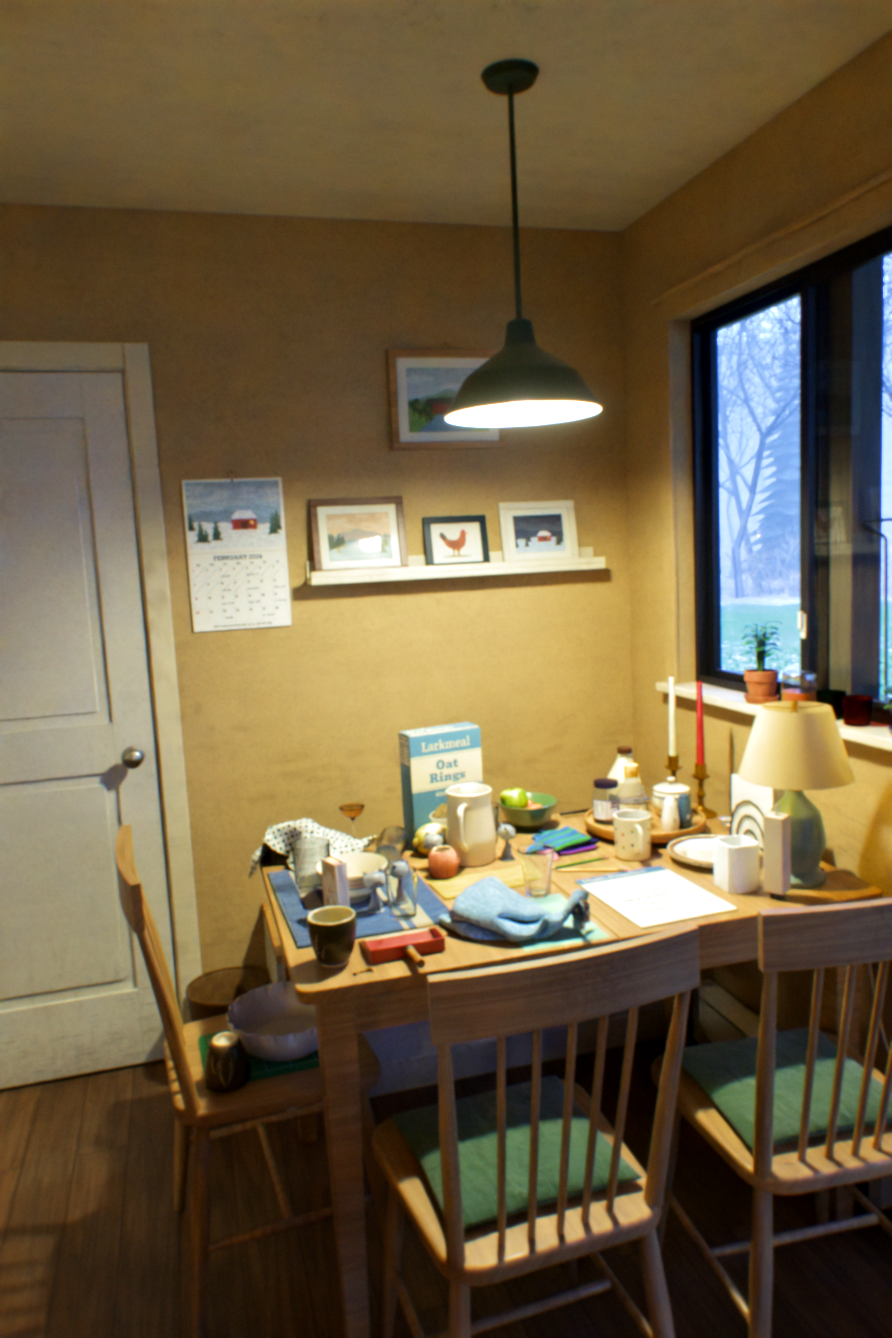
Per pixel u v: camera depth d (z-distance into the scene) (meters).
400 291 2.728
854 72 1.901
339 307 2.685
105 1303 1.882
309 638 2.763
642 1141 2.306
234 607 2.688
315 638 2.768
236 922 2.794
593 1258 1.709
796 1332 1.732
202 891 2.757
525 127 2.142
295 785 2.799
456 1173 1.301
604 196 2.593
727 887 1.914
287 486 2.699
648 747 2.992
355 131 2.119
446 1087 1.256
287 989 2.099
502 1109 1.304
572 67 1.883
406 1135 1.622
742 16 1.729
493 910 1.744
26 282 2.460
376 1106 2.508
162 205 2.498
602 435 2.947
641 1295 1.835
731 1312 1.784
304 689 2.775
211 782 2.730
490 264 2.791
